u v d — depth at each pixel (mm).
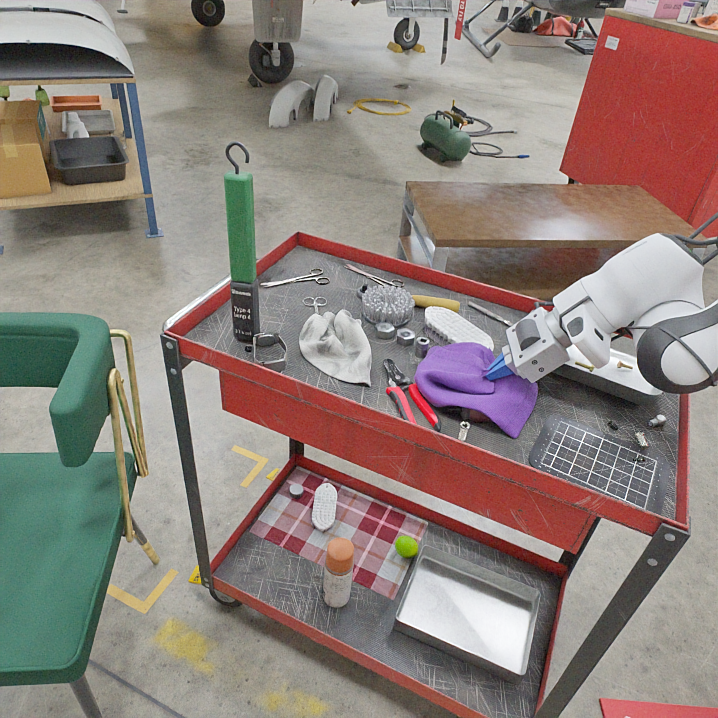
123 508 1187
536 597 1420
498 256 2821
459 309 1122
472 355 945
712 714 1383
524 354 853
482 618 1393
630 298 776
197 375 2227
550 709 1050
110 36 2881
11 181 2763
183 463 1137
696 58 2846
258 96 5306
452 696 1251
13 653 953
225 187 825
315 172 3947
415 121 5040
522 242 2352
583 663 935
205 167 3878
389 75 6312
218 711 1324
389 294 1077
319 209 3485
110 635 1440
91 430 1001
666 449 861
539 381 966
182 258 2914
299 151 4247
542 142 4827
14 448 1883
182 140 4254
